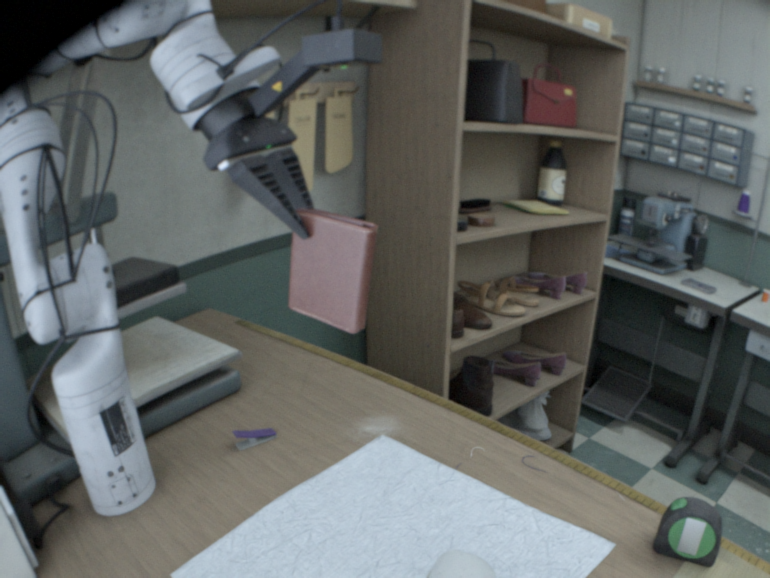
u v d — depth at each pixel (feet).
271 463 2.437
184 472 2.381
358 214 4.470
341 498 2.284
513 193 5.712
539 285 5.952
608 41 3.856
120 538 2.076
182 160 2.984
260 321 4.371
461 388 5.846
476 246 5.790
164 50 1.015
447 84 3.238
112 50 1.986
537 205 5.264
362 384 2.953
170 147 2.845
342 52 1.047
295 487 2.321
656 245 6.681
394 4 2.640
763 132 5.487
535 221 4.875
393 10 2.830
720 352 7.198
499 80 3.475
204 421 2.678
